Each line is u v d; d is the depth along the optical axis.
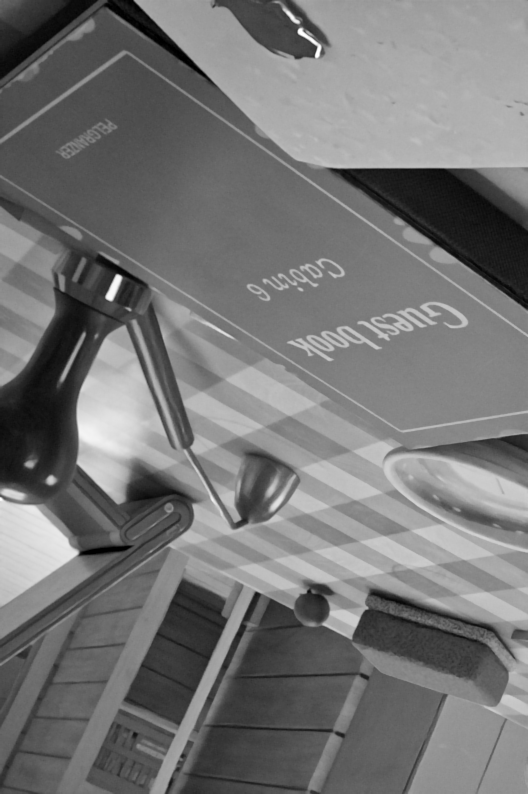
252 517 0.860
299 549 1.015
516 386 0.580
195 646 5.435
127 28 0.448
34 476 0.654
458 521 0.759
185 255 0.583
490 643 1.017
